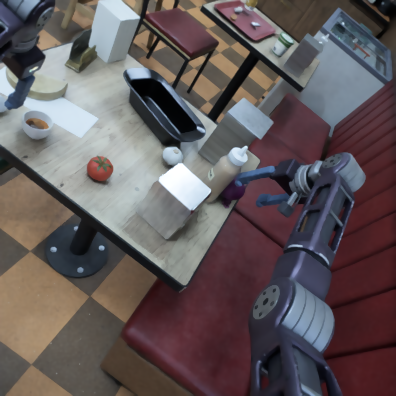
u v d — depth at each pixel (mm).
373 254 982
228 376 937
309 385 329
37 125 719
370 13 4017
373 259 945
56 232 1406
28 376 1088
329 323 415
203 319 1002
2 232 1307
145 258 692
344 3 4051
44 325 1194
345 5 4058
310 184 648
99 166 717
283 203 674
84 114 842
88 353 1211
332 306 954
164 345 899
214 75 2953
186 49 1977
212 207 878
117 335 1296
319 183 590
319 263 481
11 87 779
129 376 1051
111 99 930
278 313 404
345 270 1015
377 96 2049
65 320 1237
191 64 2862
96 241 1470
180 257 737
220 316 1036
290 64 1741
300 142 1994
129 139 873
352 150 1719
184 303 1001
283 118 2070
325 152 2259
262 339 400
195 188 697
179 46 1986
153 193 685
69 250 1374
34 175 685
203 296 1048
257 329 420
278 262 514
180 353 908
